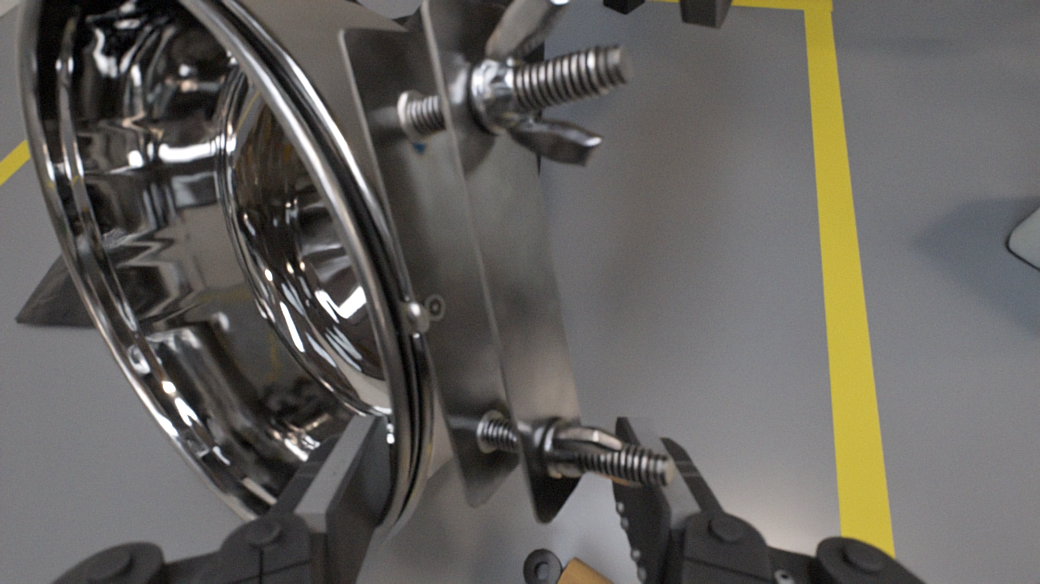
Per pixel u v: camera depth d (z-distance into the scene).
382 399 0.207
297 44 0.093
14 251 0.351
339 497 0.086
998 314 0.277
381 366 0.204
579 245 0.321
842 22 0.430
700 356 0.275
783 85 0.391
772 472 0.241
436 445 0.115
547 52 0.435
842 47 0.412
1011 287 0.285
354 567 0.094
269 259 0.215
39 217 0.368
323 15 0.108
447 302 0.093
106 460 0.266
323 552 0.082
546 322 0.092
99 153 0.159
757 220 0.323
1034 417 0.247
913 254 0.301
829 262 0.302
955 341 0.270
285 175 0.194
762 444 0.248
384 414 0.203
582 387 0.270
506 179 0.081
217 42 0.154
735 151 0.357
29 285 0.334
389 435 0.194
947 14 0.426
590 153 0.072
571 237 0.325
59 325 0.315
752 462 0.244
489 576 0.226
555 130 0.073
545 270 0.092
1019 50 0.395
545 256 0.091
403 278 0.087
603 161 0.360
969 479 0.234
